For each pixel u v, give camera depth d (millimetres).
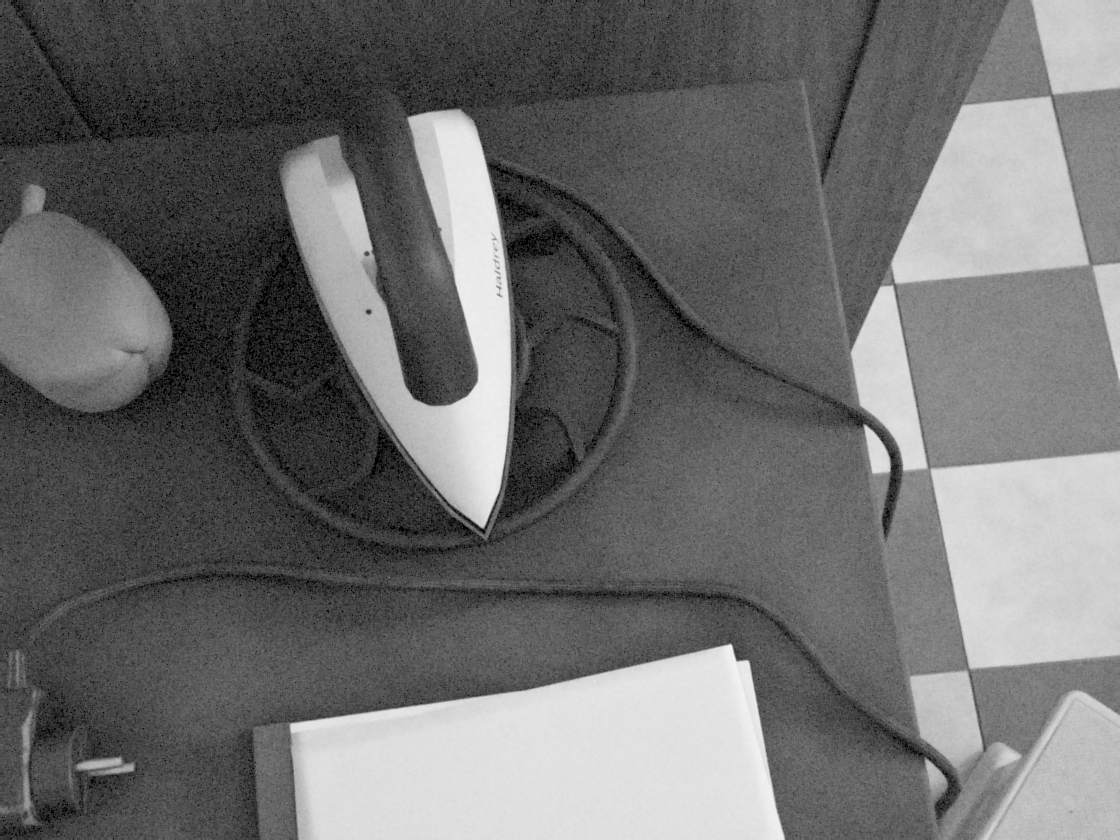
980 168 1655
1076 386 1573
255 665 682
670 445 713
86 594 676
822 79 886
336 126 770
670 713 661
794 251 745
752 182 758
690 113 770
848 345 730
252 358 730
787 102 772
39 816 638
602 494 706
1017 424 1560
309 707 676
